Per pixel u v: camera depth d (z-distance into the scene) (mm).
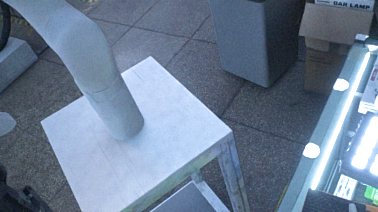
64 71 2601
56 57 2760
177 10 2831
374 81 697
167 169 733
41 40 3003
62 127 897
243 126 1863
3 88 2623
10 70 2631
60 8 629
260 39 1740
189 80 2216
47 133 895
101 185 744
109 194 724
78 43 603
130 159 774
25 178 1965
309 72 1812
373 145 613
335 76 1740
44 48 2860
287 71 2070
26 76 2673
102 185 744
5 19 2624
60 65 2669
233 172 892
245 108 1947
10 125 420
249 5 1629
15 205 389
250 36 1779
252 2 1602
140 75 971
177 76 2270
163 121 830
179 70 2307
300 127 1776
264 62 1851
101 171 770
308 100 1884
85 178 767
